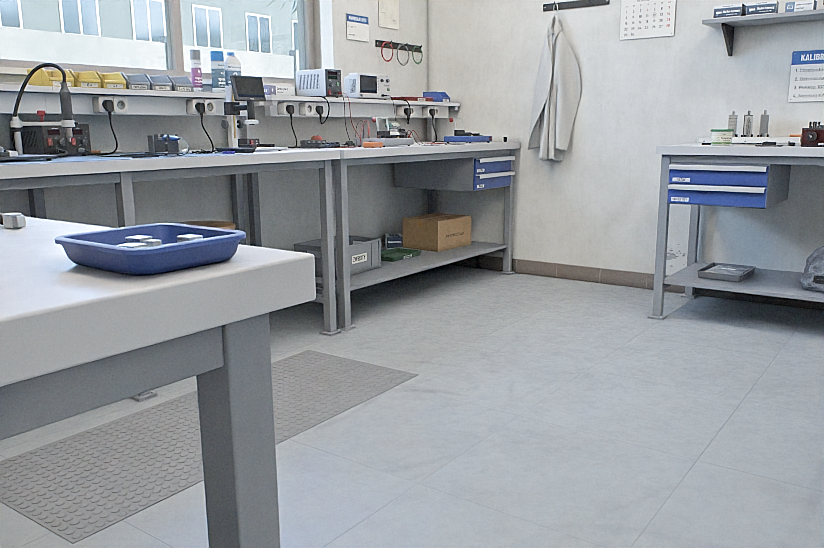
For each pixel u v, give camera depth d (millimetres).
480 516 1900
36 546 1781
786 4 3683
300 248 3970
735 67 4021
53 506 1965
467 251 4704
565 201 4753
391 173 5004
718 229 4217
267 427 607
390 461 2218
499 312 3986
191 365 542
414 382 2904
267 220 4131
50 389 456
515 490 2035
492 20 4846
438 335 3556
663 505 1947
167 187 3575
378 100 4362
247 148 3094
